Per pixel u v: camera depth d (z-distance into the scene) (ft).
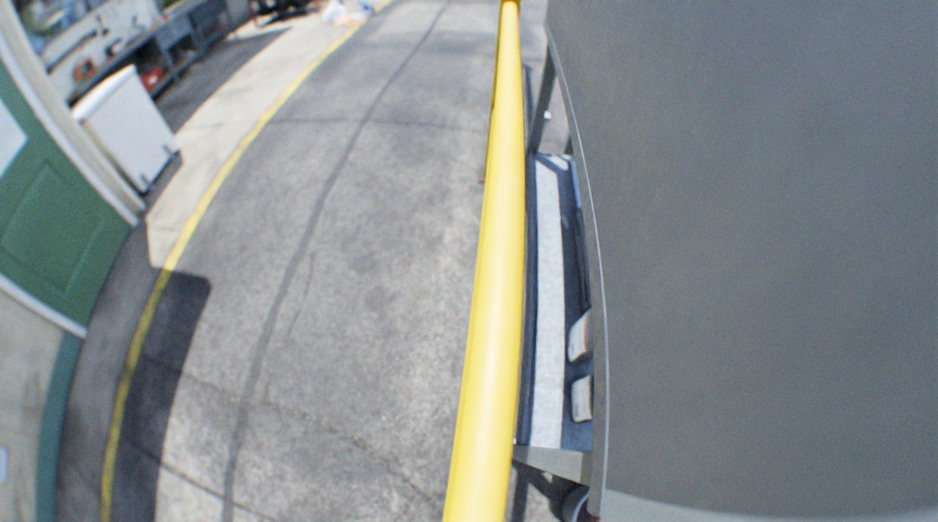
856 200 0.164
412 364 3.653
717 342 0.434
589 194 1.248
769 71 0.279
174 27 7.025
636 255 0.805
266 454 2.999
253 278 4.182
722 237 0.450
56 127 2.142
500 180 1.160
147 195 5.226
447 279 4.215
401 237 4.540
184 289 4.055
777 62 0.255
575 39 1.470
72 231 3.066
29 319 2.054
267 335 3.763
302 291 4.096
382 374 3.584
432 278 4.220
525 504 2.849
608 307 0.960
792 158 0.271
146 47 6.613
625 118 0.893
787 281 0.289
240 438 3.056
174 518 2.315
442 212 4.772
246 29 11.501
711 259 0.480
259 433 3.119
